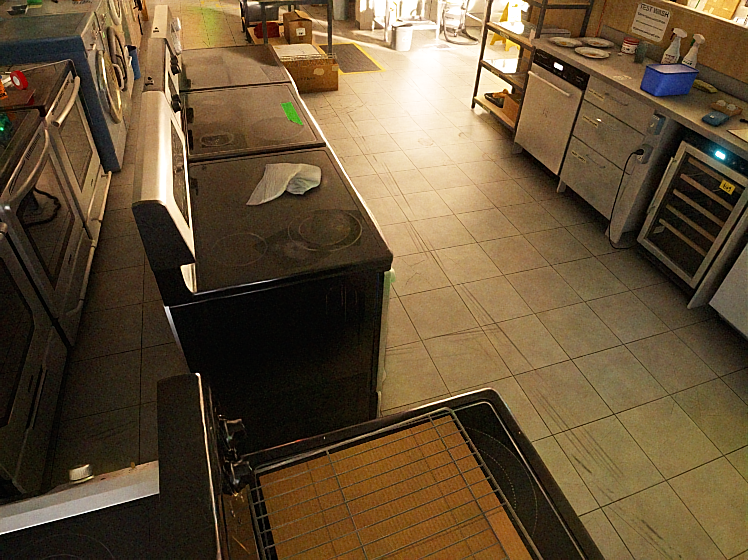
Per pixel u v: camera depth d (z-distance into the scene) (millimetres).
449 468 915
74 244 2431
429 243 3023
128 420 1994
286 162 1851
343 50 6094
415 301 2619
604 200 3105
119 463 1847
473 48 6430
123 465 1842
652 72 2599
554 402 2150
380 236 1504
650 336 2482
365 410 1908
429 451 940
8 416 1573
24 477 1597
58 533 804
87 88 3111
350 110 4597
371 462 912
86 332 2352
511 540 816
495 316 2554
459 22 6741
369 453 933
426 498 868
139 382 2143
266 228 1516
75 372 2166
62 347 2128
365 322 1575
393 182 3582
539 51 3421
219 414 769
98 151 3389
